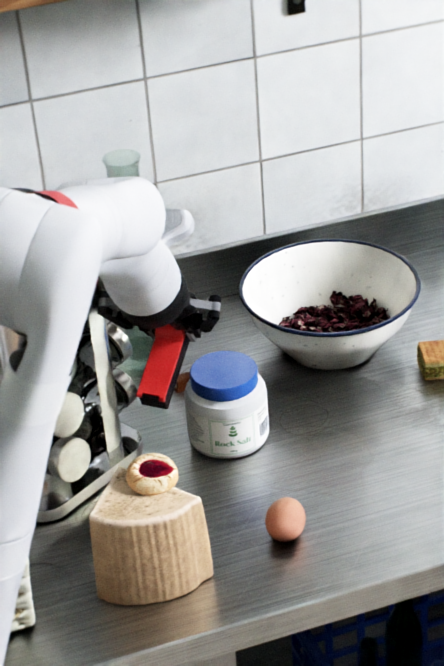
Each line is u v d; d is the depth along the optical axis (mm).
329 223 2023
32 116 1805
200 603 1527
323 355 1801
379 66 1935
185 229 1441
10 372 979
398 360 1875
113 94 1827
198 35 1823
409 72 1956
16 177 1842
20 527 1023
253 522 1629
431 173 2058
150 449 1751
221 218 1979
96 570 1516
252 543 1600
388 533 1600
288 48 1875
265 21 1844
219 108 1888
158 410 1816
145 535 1477
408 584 1554
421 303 1985
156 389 1558
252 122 1916
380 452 1720
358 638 2262
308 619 1530
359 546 1585
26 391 969
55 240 939
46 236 939
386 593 1549
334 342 1776
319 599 1522
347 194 2028
